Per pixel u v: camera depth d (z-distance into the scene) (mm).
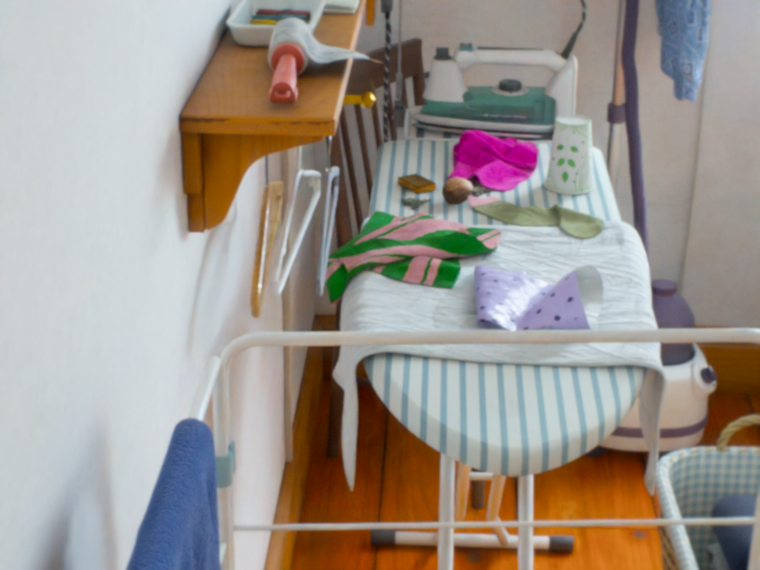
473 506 3157
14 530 1044
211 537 1226
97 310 1284
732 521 1525
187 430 1243
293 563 2965
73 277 1195
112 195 1331
